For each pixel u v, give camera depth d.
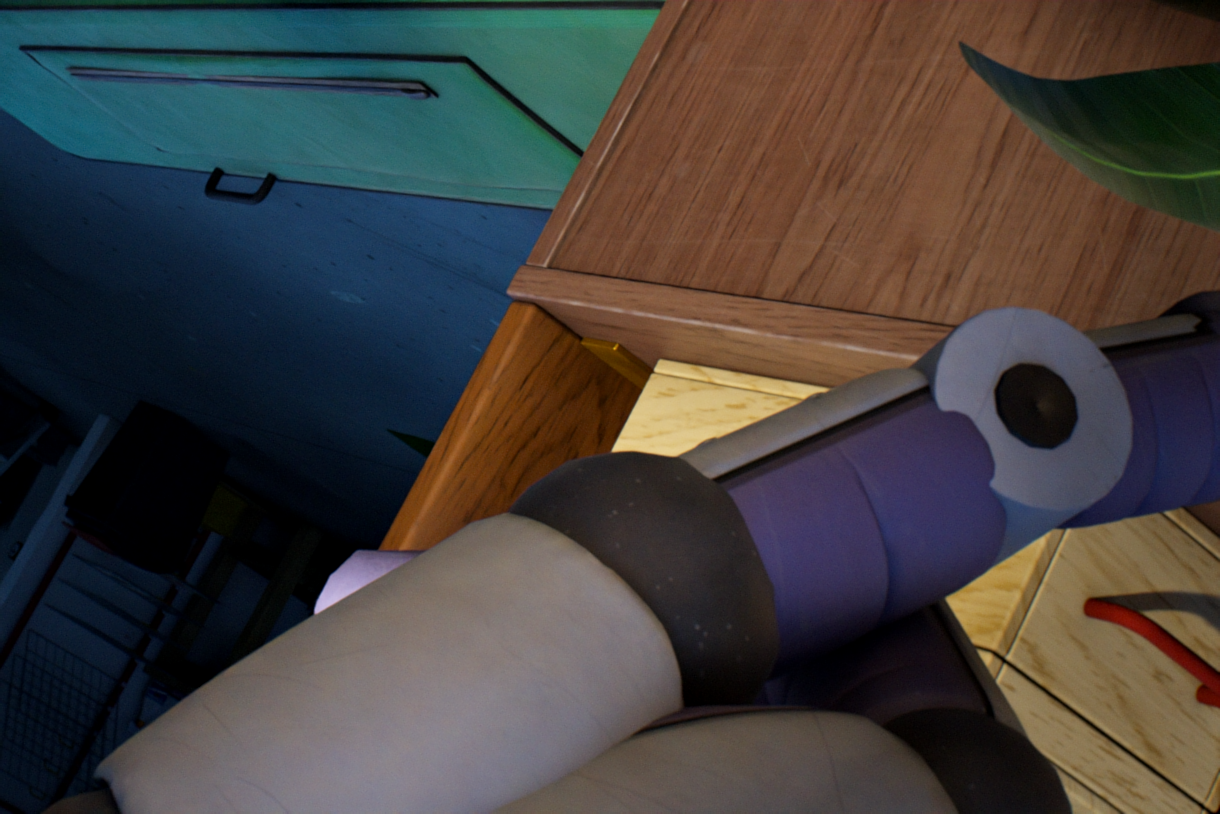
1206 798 1.067
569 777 0.183
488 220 4.456
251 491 9.646
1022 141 1.099
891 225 1.133
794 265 1.169
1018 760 0.192
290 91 1.985
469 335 5.345
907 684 0.204
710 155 1.267
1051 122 0.772
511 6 1.599
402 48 1.777
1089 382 0.219
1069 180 1.063
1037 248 1.055
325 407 7.081
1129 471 0.219
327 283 5.607
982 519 0.212
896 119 1.172
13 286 8.069
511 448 1.306
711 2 1.343
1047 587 1.019
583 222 1.318
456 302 5.137
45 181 6.230
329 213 5.015
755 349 1.180
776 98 1.252
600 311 1.262
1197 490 0.224
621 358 1.308
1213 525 1.059
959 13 1.181
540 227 4.325
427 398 6.201
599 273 1.282
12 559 11.128
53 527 9.694
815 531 0.205
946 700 0.202
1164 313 0.235
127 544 8.724
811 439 0.211
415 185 2.083
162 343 7.550
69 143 2.634
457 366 5.686
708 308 1.192
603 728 0.187
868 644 0.214
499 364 1.304
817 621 0.206
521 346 1.307
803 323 1.135
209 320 6.790
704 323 1.189
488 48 1.682
